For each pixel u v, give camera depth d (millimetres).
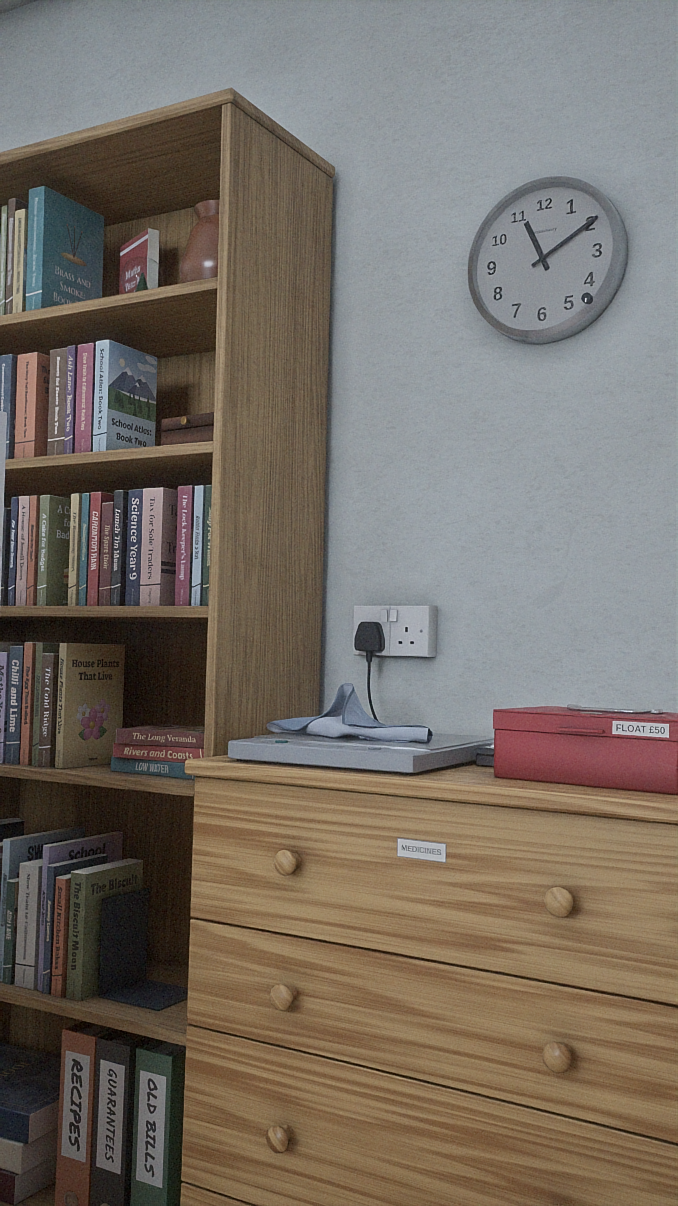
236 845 1575
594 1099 1304
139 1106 1771
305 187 1949
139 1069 1774
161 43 2275
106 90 2345
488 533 1864
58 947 1897
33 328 2016
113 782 1822
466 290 1906
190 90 2232
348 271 2027
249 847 1564
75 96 2390
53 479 2086
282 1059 1520
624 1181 1283
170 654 2154
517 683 1826
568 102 1830
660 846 1279
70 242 2063
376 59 2018
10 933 1958
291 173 1910
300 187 1935
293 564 1917
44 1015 2272
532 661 1815
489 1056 1371
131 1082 1789
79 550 1935
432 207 1946
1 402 2030
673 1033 1263
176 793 1756
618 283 1763
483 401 1880
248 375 1800
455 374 1909
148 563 1842
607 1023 1301
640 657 1727
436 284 1935
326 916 1496
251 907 1557
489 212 1851
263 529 1837
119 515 1879
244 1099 1548
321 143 2069
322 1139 1483
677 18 1747
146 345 2107
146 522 1848
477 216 1902
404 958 1436
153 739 1855
